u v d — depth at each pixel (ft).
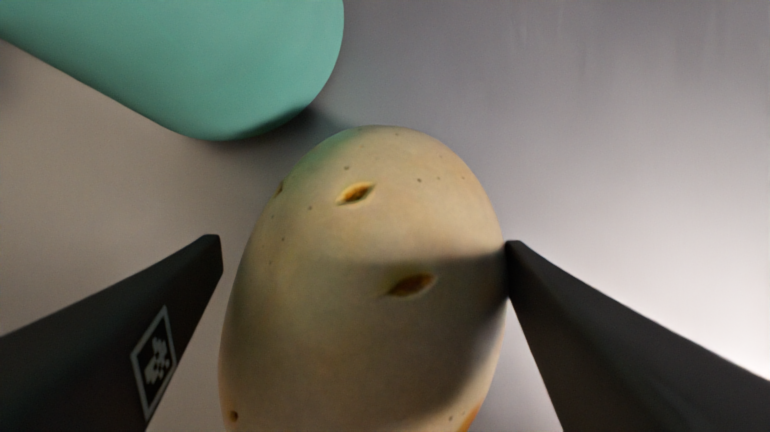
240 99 0.349
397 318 0.275
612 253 0.468
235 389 0.302
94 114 0.483
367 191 0.300
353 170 0.308
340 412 0.273
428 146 0.331
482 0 0.483
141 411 0.229
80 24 0.208
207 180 0.478
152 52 0.247
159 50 0.247
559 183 0.472
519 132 0.475
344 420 0.274
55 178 0.480
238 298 0.320
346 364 0.271
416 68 0.481
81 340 0.197
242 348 0.300
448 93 0.479
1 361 0.179
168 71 0.273
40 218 0.478
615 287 0.466
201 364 0.468
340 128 0.478
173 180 0.478
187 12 0.227
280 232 0.307
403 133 0.339
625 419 0.180
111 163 0.480
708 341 0.462
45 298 0.474
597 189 0.471
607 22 0.480
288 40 0.319
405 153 0.318
